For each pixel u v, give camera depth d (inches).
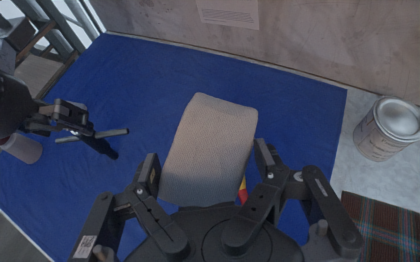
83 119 11.06
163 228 3.86
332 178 15.24
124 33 28.42
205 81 21.67
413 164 14.50
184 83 21.96
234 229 3.62
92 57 26.88
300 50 18.71
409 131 12.35
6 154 21.31
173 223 3.94
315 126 17.49
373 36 14.22
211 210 4.51
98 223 4.46
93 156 19.40
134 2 22.69
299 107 18.62
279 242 3.56
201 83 21.62
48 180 18.84
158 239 3.63
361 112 17.41
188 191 6.35
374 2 12.42
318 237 3.73
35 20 35.21
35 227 16.68
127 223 15.93
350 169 15.29
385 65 15.51
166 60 24.08
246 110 7.30
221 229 4.04
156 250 3.78
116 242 4.85
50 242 15.86
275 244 3.54
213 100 7.56
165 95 21.58
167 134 19.35
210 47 23.85
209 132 6.89
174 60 23.87
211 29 21.53
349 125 17.04
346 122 17.22
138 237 15.29
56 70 33.72
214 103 7.40
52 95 24.68
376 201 13.67
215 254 3.57
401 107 13.25
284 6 15.93
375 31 13.86
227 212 4.40
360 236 3.27
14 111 8.14
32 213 17.37
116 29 28.53
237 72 21.62
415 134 12.00
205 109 7.16
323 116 17.81
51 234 16.19
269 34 18.89
